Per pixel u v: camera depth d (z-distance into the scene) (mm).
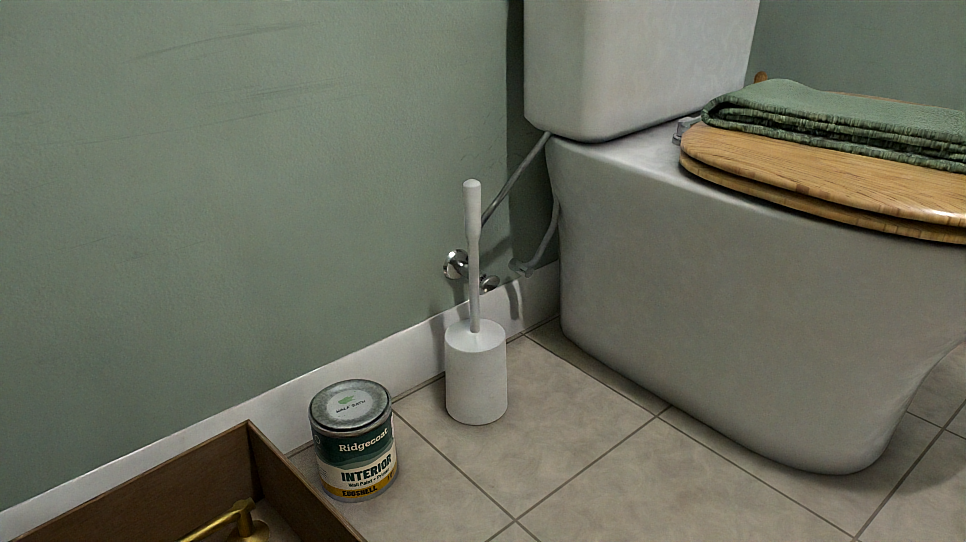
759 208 761
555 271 1279
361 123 891
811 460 936
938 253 673
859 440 905
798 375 875
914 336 762
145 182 737
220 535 856
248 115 786
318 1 793
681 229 869
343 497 905
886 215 678
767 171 741
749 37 1088
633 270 1008
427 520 880
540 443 1004
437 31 919
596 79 891
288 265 894
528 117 1003
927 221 648
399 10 868
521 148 1110
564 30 894
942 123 790
